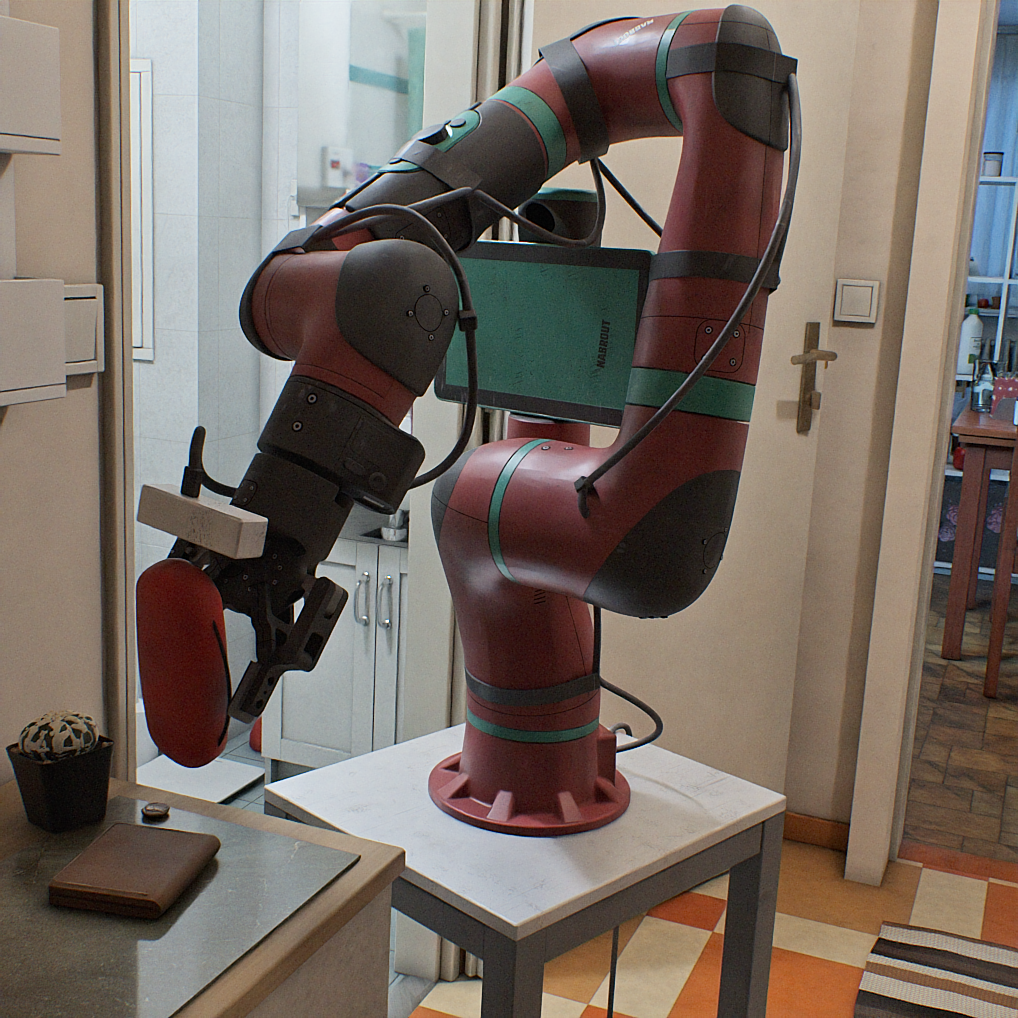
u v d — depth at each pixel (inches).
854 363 104.65
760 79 42.63
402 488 35.80
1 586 46.10
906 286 102.18
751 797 55.05
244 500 34.54
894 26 99.35
